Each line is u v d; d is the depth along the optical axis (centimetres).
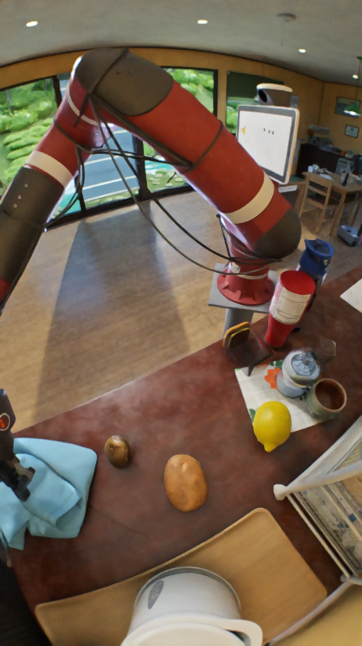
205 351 60.5
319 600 21.0
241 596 24.3
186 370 56.9
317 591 22.5
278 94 38.7
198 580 22.8
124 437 46.1
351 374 53.0
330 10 77.2
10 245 32.6
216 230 313.6
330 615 17.7
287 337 62.4
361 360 55.5
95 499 37.4
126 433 46.7
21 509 31.3
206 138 27.3
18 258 34.7
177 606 15.7
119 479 40.2
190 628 11.8
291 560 27.7
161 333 194.0
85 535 32.5
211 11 121.9
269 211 37.0
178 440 45.5
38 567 27.0
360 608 14.9
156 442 45.3
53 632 17.6
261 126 46.7
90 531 33.1
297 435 44.4
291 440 43.8
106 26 142.9
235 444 44.4
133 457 43.2
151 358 177.7
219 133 27.7
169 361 175.4
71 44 174.2
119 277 247.8
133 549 31.3
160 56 250.1
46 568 27.2
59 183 34.3
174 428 47.3
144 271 253.2
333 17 86.7
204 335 191.1
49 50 174.3
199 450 44.0
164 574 27.1
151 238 303.2
